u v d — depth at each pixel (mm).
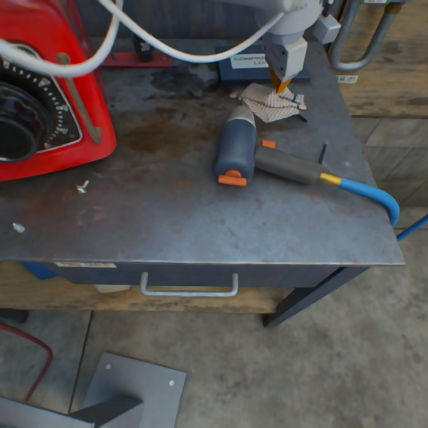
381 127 1011
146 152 486
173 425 982
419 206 1507
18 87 306
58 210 421
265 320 1138
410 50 741
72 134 378
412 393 1049
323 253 388
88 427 415
